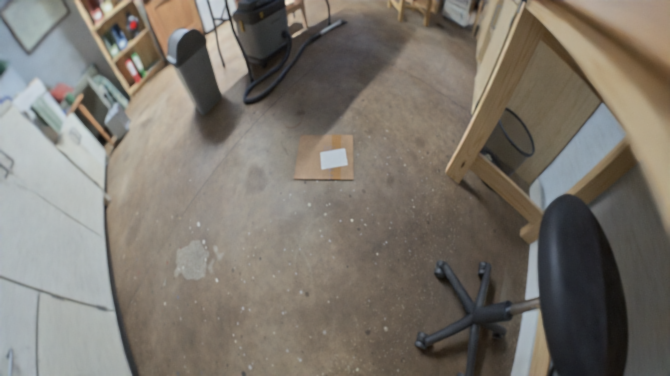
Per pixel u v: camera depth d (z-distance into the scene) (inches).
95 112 32.76
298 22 67.53
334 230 29.42
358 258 27.49
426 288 25.09
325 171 34.00
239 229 28.97
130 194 30.90
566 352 4.00
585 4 2.38
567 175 20.17
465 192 32.35
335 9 74.76
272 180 33.32
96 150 29.06
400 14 67.62
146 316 19.50
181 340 19.32
